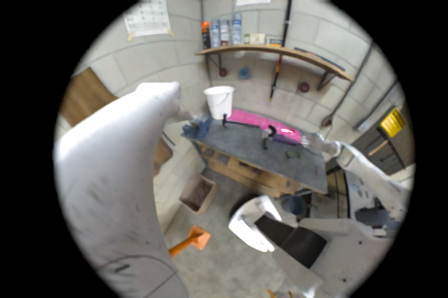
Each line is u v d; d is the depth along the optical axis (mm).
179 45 252
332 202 786
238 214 786
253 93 679
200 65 506
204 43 298
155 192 599
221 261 646
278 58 348
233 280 465
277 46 206
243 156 534
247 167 882
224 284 419
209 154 944
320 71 264
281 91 547
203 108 852
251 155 538
